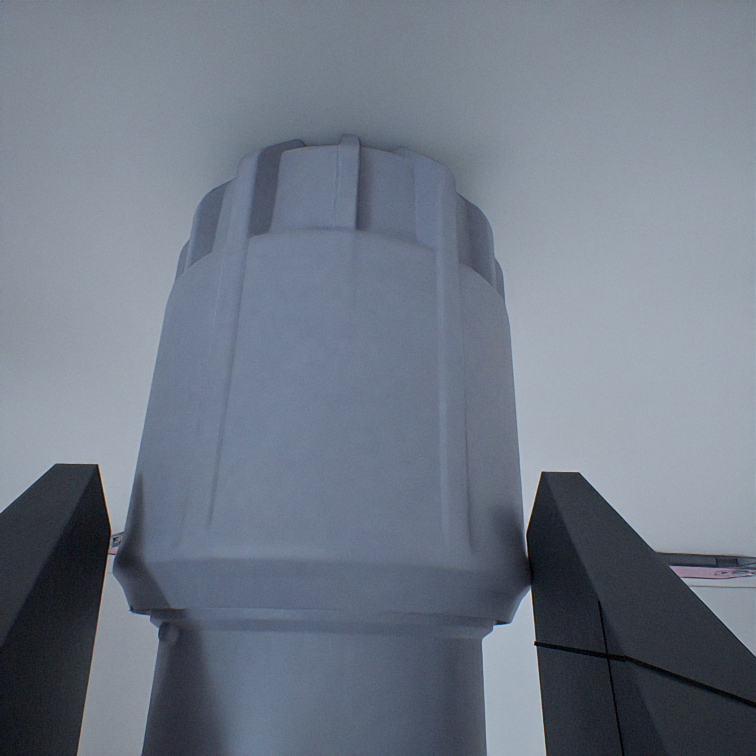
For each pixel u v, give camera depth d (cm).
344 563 6.4
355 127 9.9
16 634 5.5
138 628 75.1
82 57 8.9
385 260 8.0
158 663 7.7
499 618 7.6
